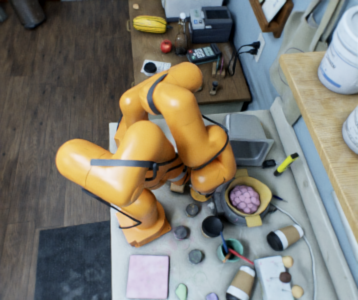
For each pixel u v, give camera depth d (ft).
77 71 7.649
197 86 2.088
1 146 6.396
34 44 8.092
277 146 3.392
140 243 2.642
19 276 5.088
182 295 2.493
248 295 2.414
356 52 1.471
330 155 1.552
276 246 2.671
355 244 2.337
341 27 1.521
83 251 5.337
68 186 5.993
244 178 2.821
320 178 2.777
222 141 1.978
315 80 1.833
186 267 2.665
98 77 7.575
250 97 4.266
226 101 4.257
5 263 5.186
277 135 3.472
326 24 2.450
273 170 3.226
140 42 4.761
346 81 1.666
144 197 2.043
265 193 2.768
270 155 3.324
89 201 5.851
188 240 2.792
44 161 6.260
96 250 5.361
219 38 4.730
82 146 1.509
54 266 5.185
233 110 4.636
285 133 3.291
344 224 2.453
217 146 1.965
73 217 5.668
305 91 1.781
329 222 2.667
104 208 5.792
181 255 2.718
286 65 1.893
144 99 1.944
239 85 4.376
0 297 4.913
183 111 1.728
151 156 1.475
